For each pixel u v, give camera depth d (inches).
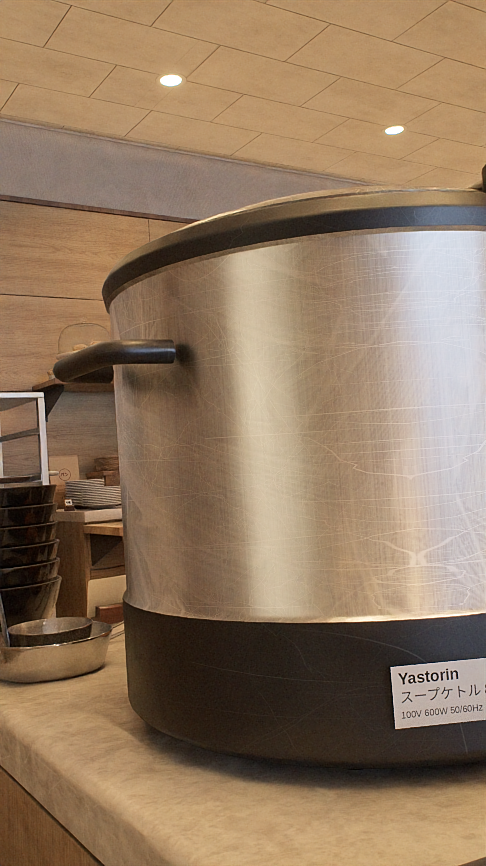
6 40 118.02
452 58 132.15
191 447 17.90
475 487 16.46
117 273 19.84
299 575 16.55
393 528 16.24
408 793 15.90
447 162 178.06
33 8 110.63
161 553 18.73
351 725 16.07
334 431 16.45
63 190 147.78
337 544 16.35
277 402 16.78
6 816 22.98
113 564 121.08
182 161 161.61
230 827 14.91
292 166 173.86
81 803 17.96
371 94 142.71
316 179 179.56
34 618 31.69
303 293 16.68
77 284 147.79
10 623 31.14
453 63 133.83
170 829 15.00
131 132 151.46
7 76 128.22
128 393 19.99
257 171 171.19
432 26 122.05
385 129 157.71
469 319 16.66
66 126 147.21
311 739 16.27
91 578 119.18
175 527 18.30
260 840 14.32
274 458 16.79
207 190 164.21
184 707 17.98
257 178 171.06
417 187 17.47
